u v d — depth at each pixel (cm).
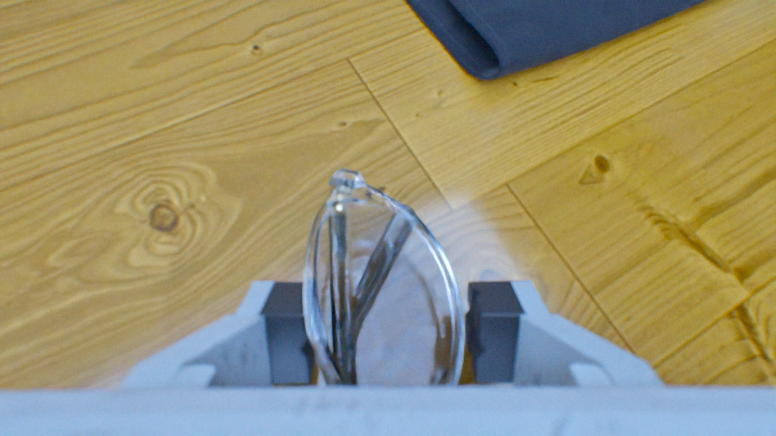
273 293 10.6
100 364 11.6
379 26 16.8
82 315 12.0
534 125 15.7
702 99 16.9
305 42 16.2
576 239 14.2
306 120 14.9
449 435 5.7
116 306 12.1
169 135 14.2
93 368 11.5
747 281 14.2
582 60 17.1
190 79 15.1
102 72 14.9
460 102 15.8
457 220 14.1
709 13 18.7
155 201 13.4
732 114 16.8
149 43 15.5
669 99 16.8
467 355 12.5
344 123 15.0
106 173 13.5
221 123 14.6
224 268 12.8
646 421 6.0
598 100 16.4
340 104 15.3
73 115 14.2
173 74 15.1
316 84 15.5
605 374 7.9
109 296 12.2
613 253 14.1
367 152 14.7
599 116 16.2
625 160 15.5
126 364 11.6
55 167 13.5
